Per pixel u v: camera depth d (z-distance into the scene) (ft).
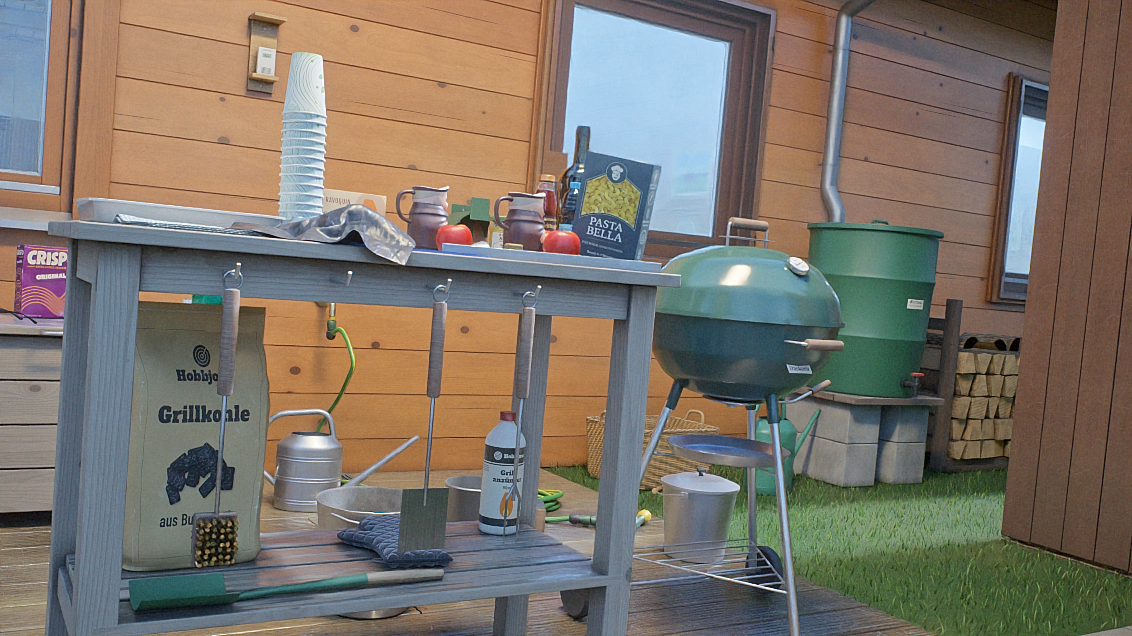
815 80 16.067
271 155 11.796
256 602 5.120
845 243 14.526
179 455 5.467
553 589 5.894
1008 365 16.933
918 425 15.146
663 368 7.901
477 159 13.156
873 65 16.698
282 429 12.143
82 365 5.596
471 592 5.616
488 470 6.792
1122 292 10.927
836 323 7.510
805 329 7.332
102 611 4.633
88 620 4.606
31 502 9.119
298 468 10.489
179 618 4.818
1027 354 11.854
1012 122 18.470
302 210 5.909
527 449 7.114
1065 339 11.461
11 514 9.557
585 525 10.974
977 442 16.698
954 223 18.076
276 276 4.942
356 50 12.207
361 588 5.472
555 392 14.077
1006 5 18.290
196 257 4.742
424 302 5.355
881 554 10.802
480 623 7.691
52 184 10.777
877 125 16.867
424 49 12.651
